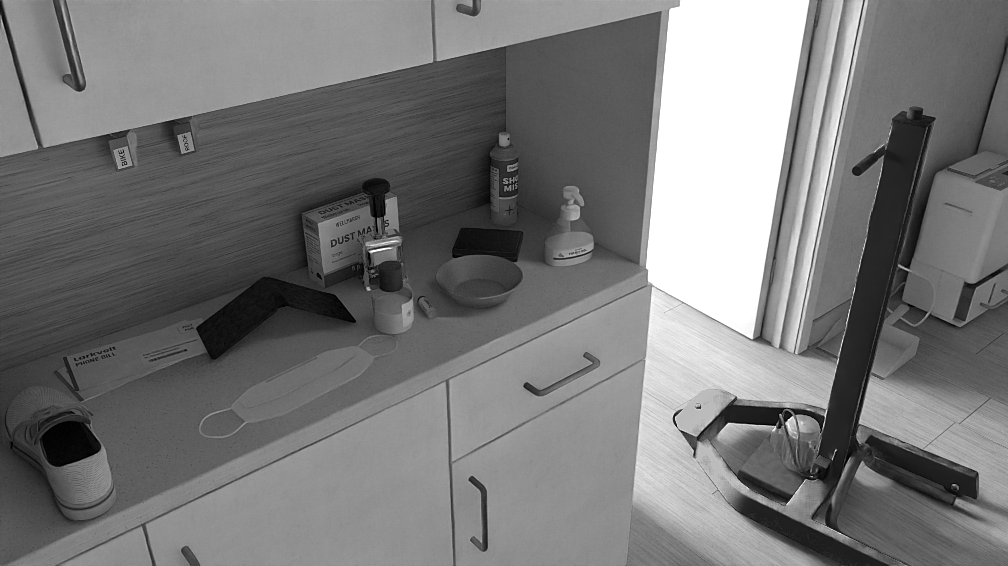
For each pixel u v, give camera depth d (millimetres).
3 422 1089
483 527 1392
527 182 1650
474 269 1431
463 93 1551
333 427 1149
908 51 2565
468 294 1388
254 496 1110
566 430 1500
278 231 1415
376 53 978
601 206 1514
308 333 1303
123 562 1021
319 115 1383
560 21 1136
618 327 1483
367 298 1389
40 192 1161
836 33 2375
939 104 2832
